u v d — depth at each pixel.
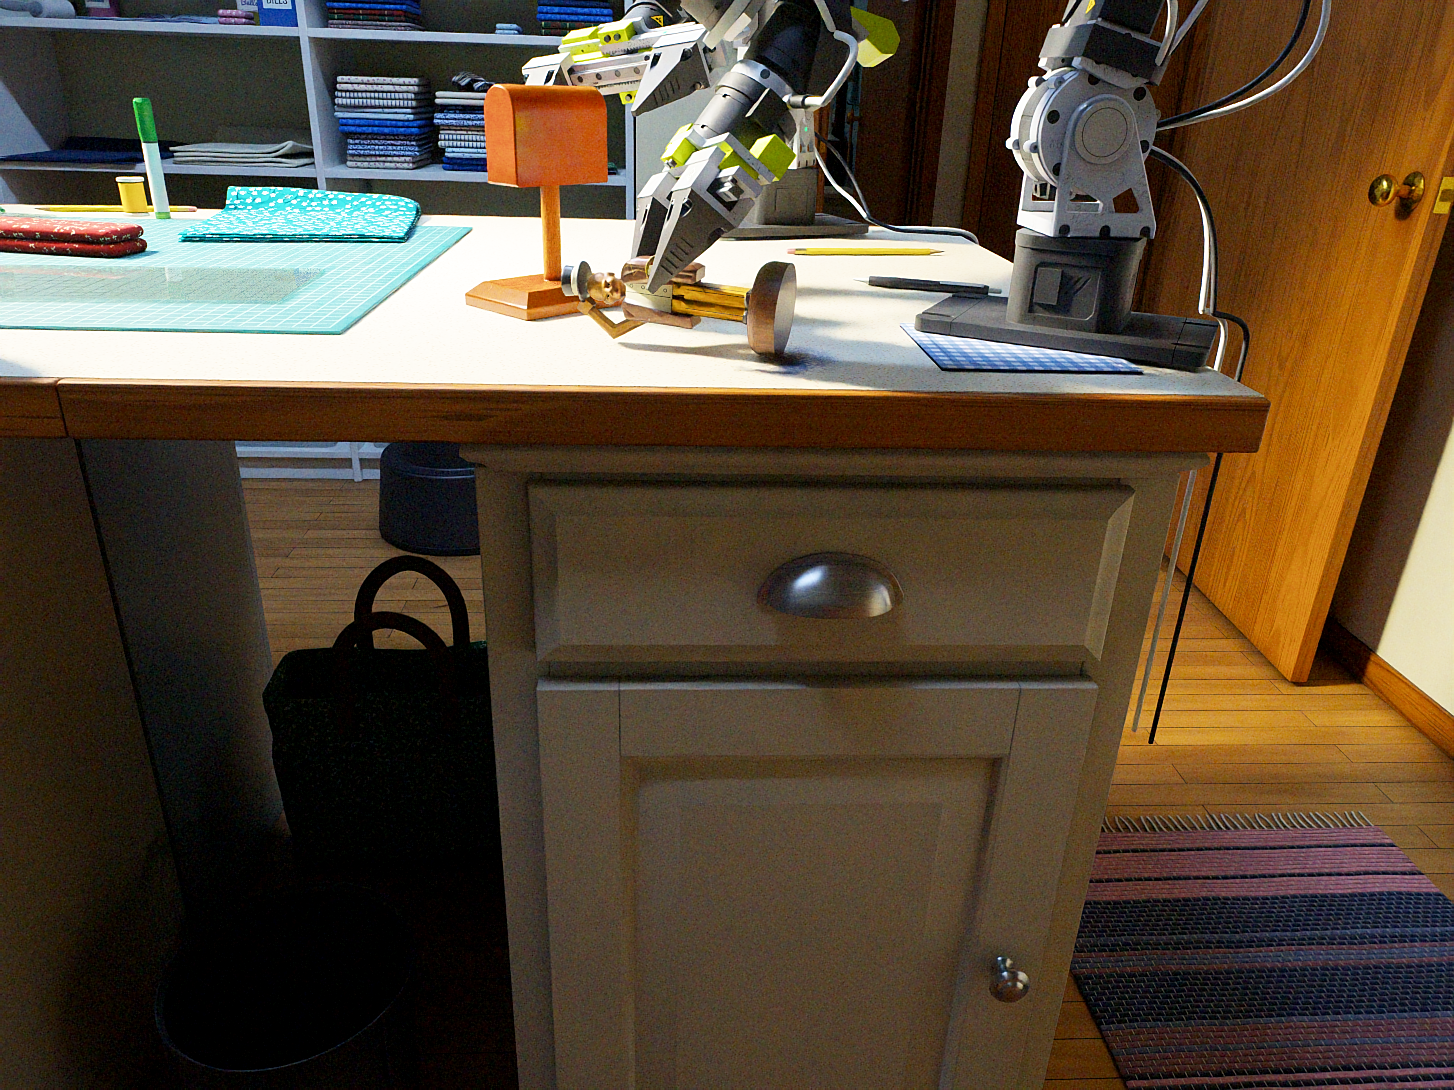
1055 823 0.831
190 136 2.962
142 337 0.725
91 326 0.738
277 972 1.146
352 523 2.705
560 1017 0.890
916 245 1.266
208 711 1.379
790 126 0.705
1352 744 1.917
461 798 1.504
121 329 0.739
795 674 0.784
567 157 0.818
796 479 0.719
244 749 1.500
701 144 0.689
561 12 2.554
